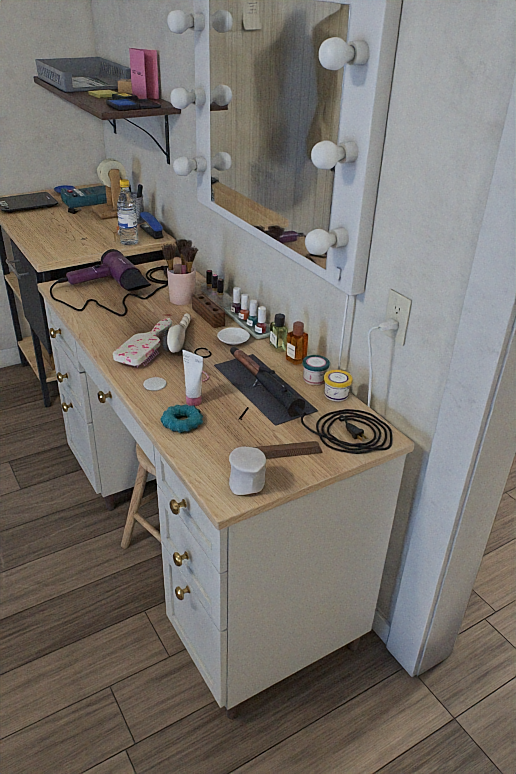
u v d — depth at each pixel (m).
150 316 1.922
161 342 1.796
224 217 1.975
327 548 1.497
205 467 1.363
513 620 1.979
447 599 1.661
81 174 2.844
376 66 1.273
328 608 1.638
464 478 1.410
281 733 1.668
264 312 1.808
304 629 1.626
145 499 2.094
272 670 1.643
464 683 1.800
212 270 2.246
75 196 2.583
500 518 2.344
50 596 1.999
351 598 1.675
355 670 1.823
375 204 1.448
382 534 1.598
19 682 1.761
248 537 1.320
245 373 1.670
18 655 1.829
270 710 1.718
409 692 1.773
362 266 1.515
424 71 1.232
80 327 1.853
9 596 1.994
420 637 1.719
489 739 1.672
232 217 1.931
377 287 1.518
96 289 2.065
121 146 2.667
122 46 2.394
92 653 1.841
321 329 1.765
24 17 2.449
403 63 1.271
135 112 2.052
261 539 1.347
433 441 1.465
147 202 2.588
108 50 2.516
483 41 1.108
